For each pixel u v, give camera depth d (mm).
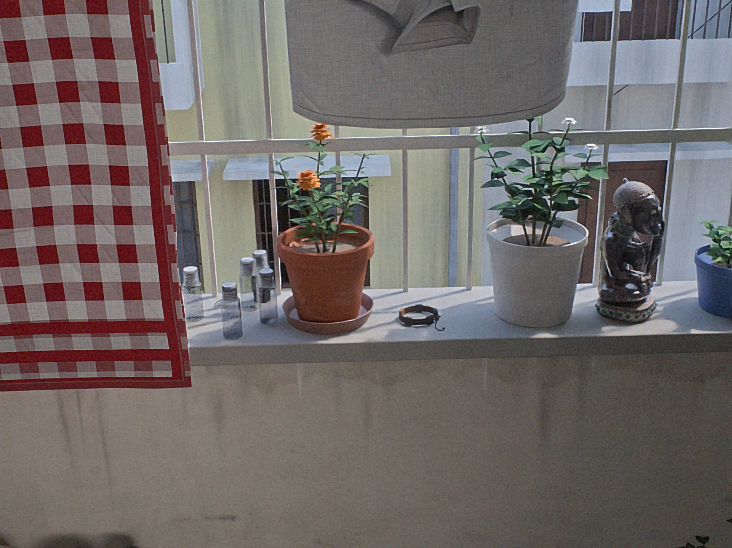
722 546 1901
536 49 1342
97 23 1298
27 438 1784
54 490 1828
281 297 1858
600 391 1767
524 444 1806
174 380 1491
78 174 1379
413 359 1680
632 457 1821
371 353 1674
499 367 1745
